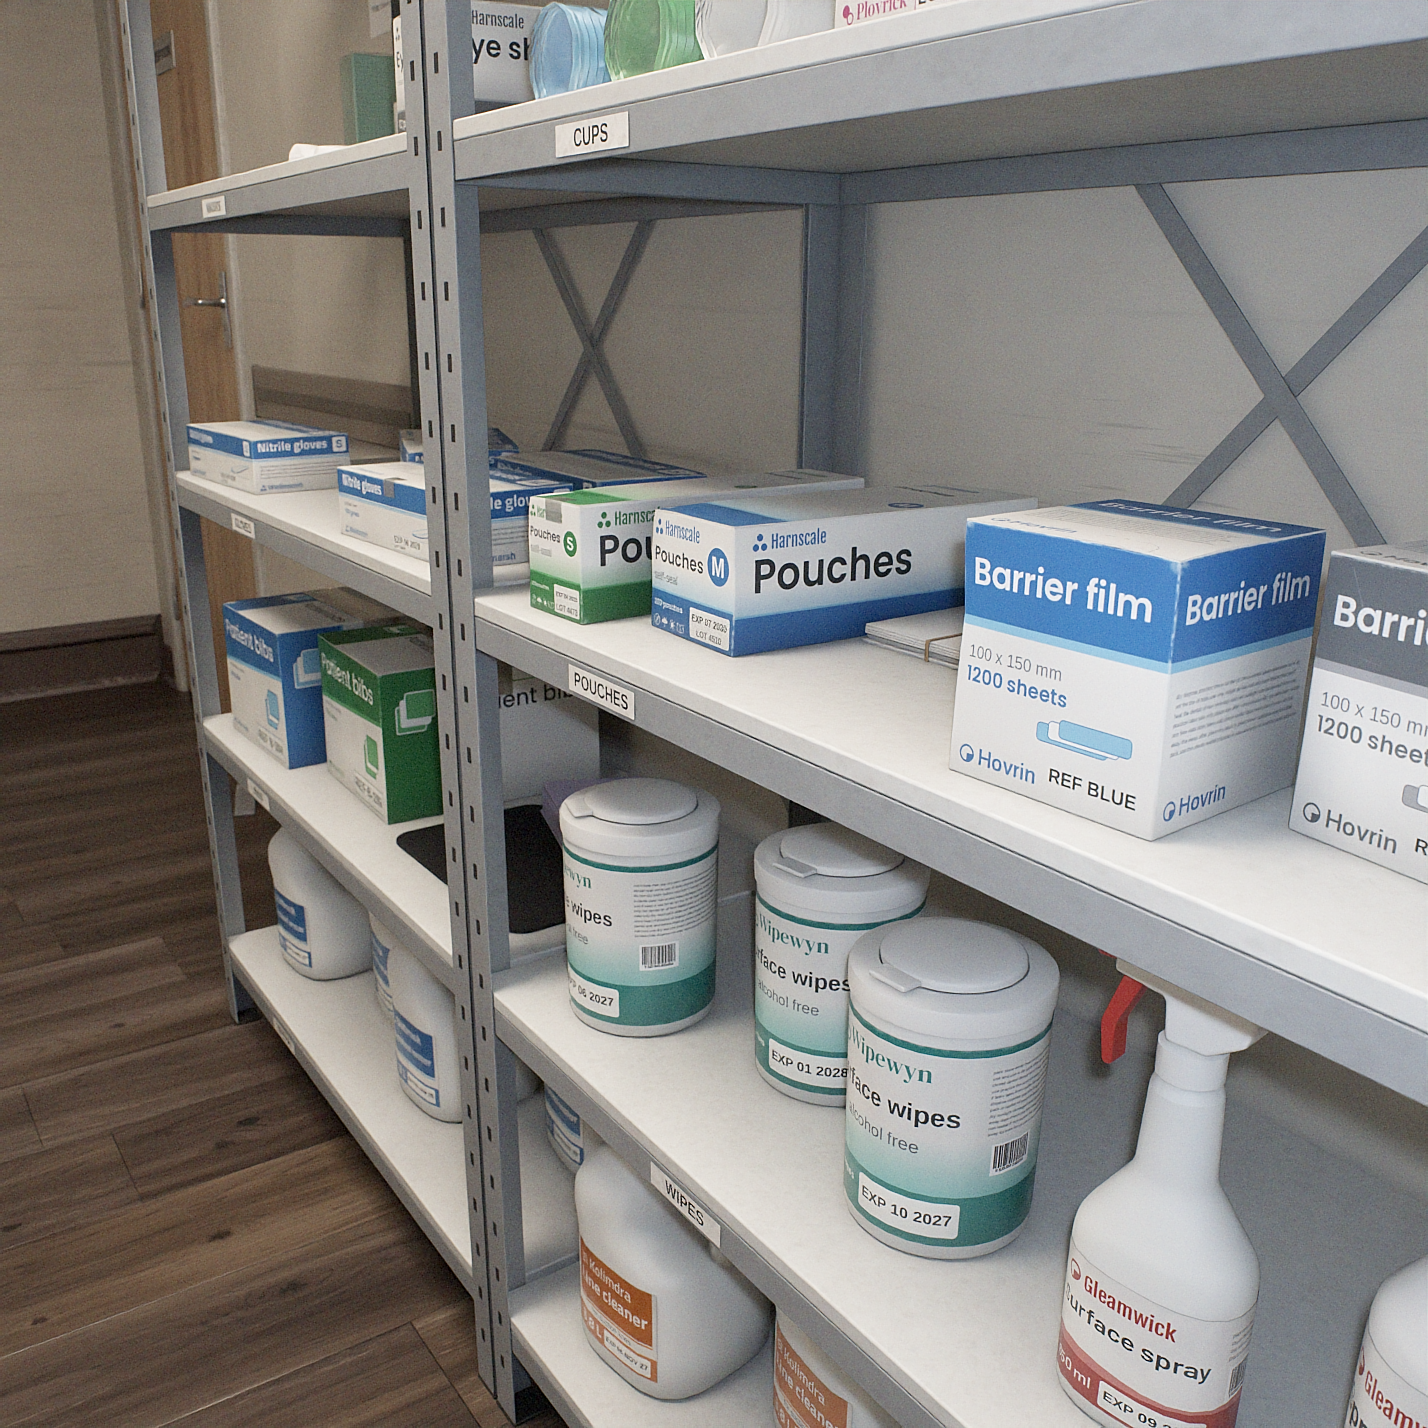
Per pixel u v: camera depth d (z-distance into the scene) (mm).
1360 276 820
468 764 1085
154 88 1630
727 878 1359
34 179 3298
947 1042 769
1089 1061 1036
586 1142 1407
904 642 871
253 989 1861
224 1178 1633
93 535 3594
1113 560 563
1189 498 937
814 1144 932
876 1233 834
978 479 1114
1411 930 495
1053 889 582
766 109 650
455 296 961
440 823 1495
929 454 1156
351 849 1423
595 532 933
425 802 1505
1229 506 924
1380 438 828
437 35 916
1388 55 566
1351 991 471
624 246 1493
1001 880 608
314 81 2162
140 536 3664
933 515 924
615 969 1046
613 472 1254
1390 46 546
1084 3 491
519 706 1538
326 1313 1417
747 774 762
